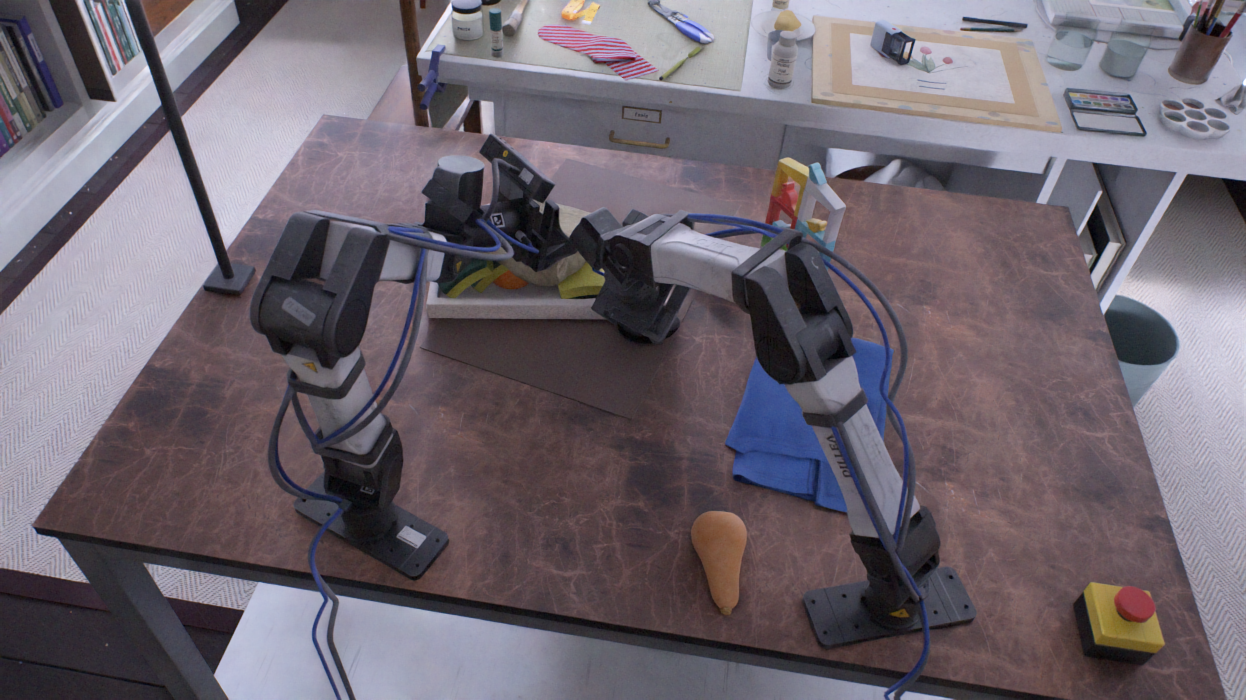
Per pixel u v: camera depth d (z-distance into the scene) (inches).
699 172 67.38
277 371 52.06
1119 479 49.08
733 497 47.26
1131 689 40.87
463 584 43.16
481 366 52.84
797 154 104.59
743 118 72.58
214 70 139.48
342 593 45.16
